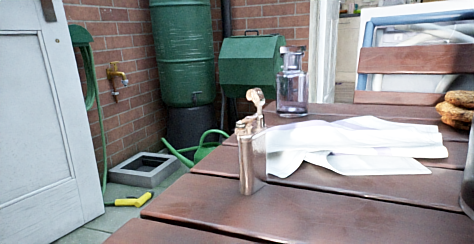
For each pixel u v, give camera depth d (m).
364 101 0.653
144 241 0.217
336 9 2.816
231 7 2.240
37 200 1.327
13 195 1.268
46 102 1.315
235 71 1.896
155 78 2.264
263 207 0.249
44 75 1.297
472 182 0.226
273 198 0.261
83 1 1.689
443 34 0.792
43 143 1.325
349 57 4.491
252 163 0.260
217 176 0.312
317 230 0.220
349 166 0.309
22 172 1.280
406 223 0.225
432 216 0.232
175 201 0.264
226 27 2.214
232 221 0.233
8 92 1.210
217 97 2.483
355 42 4.411
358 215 0.235
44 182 1.350
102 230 1.468
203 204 0.257
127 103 2.019
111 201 1.701
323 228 0.222
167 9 1.886
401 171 0.296
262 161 0.272
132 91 2.054
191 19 1.915
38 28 1.253
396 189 0.268
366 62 0.661
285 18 2.128
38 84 1.284
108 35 1.848
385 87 0.923
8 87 1.208
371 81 0.937
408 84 0.894
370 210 0.240
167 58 1.981
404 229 0.219
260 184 0.275
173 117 2.130
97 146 1.823
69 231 1.454
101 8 1.796
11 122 1.229
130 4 1.999
